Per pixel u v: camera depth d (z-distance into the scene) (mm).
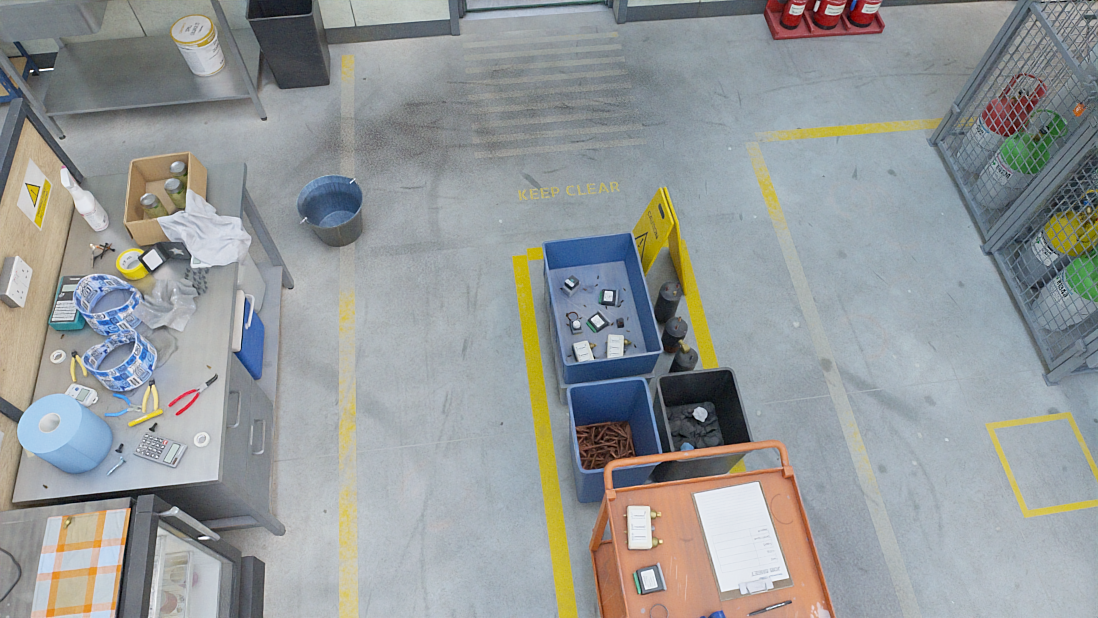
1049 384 3526
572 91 4397
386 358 3515
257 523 2914
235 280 2717
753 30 4705
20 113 2537
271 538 3094
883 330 3656
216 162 4072
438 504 3184
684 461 2768
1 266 2373
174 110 4254
